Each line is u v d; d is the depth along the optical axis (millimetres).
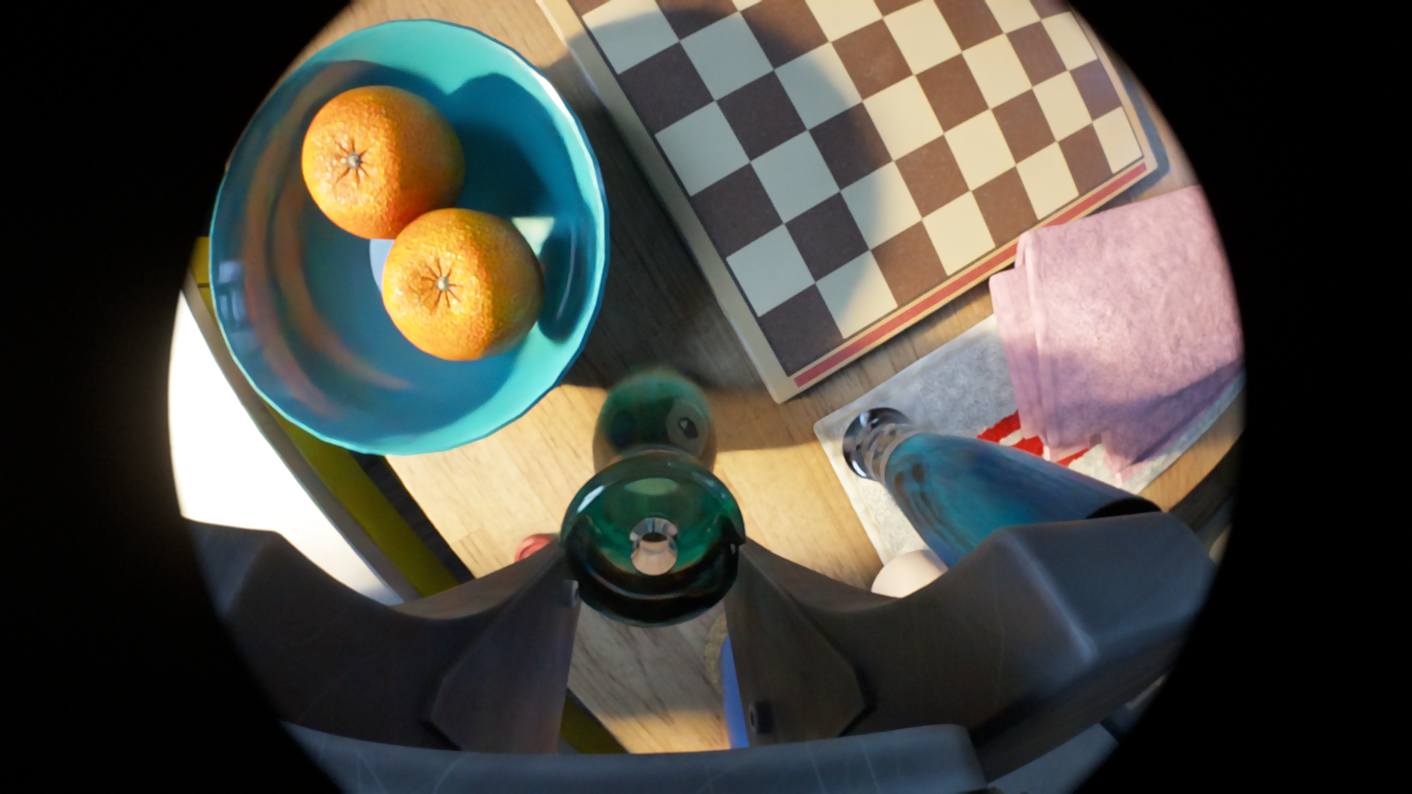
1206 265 237
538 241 220
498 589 74
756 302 238
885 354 263
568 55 215
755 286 236
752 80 217
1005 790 1041
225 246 162
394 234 173
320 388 193
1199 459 309
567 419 250
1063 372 252
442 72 178
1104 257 240
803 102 221
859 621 51
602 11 203
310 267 203
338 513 237
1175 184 263
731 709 227
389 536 266
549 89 162
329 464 253
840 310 244
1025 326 252
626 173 229
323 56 149
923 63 223
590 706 288
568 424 251
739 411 260
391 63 169
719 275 233
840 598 69
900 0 215
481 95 189
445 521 254
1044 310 244
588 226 197
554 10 200
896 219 237
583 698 286
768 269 235
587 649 279
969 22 220
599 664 282
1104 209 260
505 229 171
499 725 62
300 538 229
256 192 170
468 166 212
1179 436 291
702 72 213
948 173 235
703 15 208
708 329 249
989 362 266
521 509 257
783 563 92
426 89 187
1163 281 235
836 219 234
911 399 265
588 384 248
